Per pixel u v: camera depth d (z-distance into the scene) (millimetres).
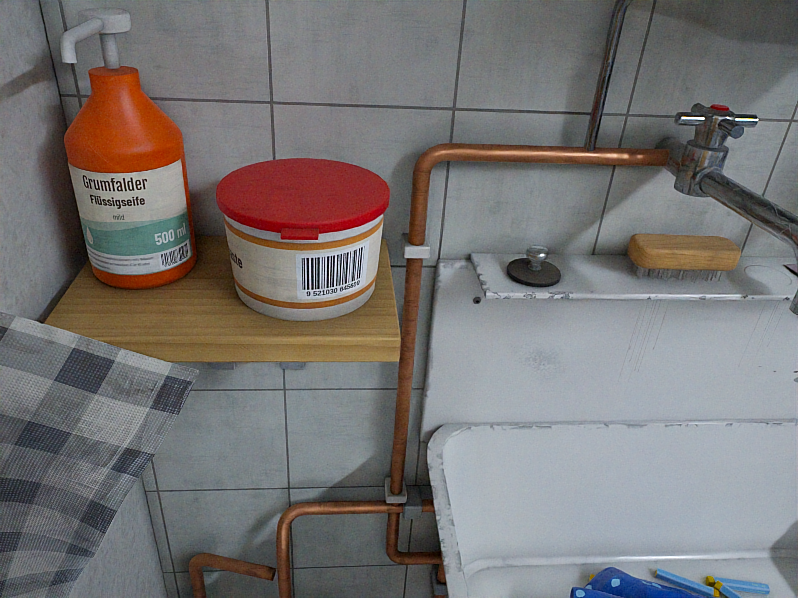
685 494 760
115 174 433
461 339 637
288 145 533
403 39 496
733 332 660
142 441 295
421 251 561
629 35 507
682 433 723
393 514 745
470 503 734
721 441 733
